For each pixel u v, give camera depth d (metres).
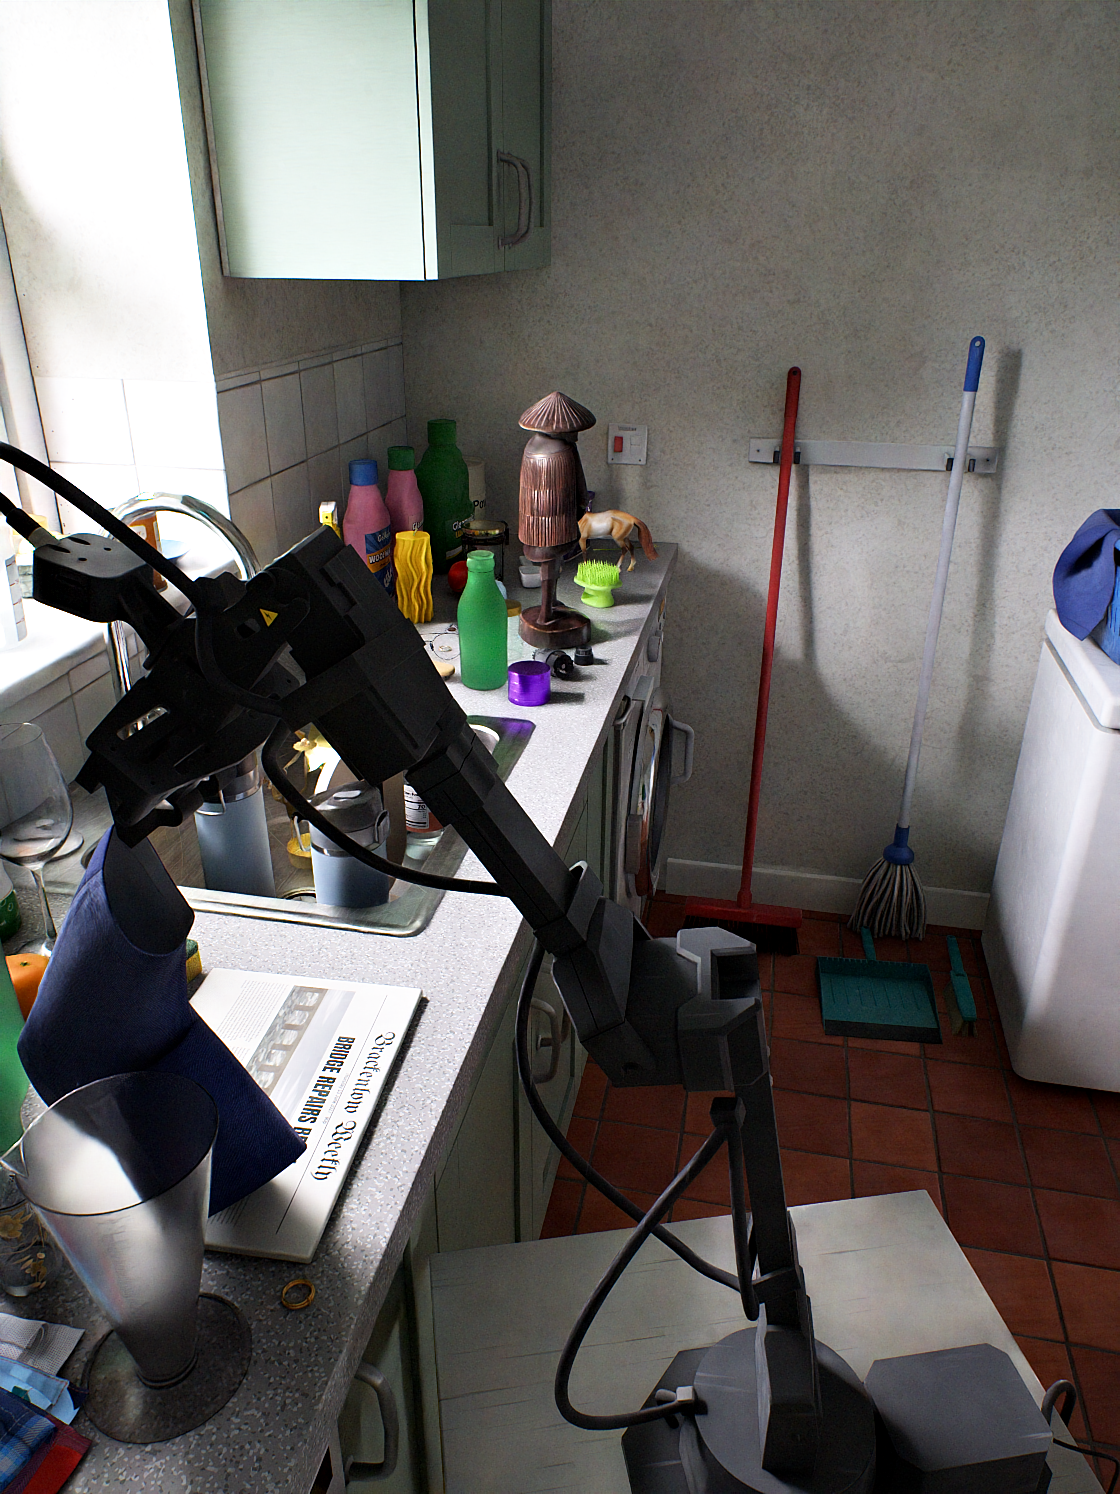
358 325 2.128
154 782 0.526
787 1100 2.144
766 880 2.735
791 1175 1.973
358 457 2.191
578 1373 0.859
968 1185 1.955
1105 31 1.902
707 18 2.013
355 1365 0.701
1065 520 2.251
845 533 2.353
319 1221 0.752
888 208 2.081
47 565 0.545
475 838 0.561
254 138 1.519
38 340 1.645
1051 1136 2.063
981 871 2.621
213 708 0.563
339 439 2.089
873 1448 0.729
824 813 2.641
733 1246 0.968
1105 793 1.862
